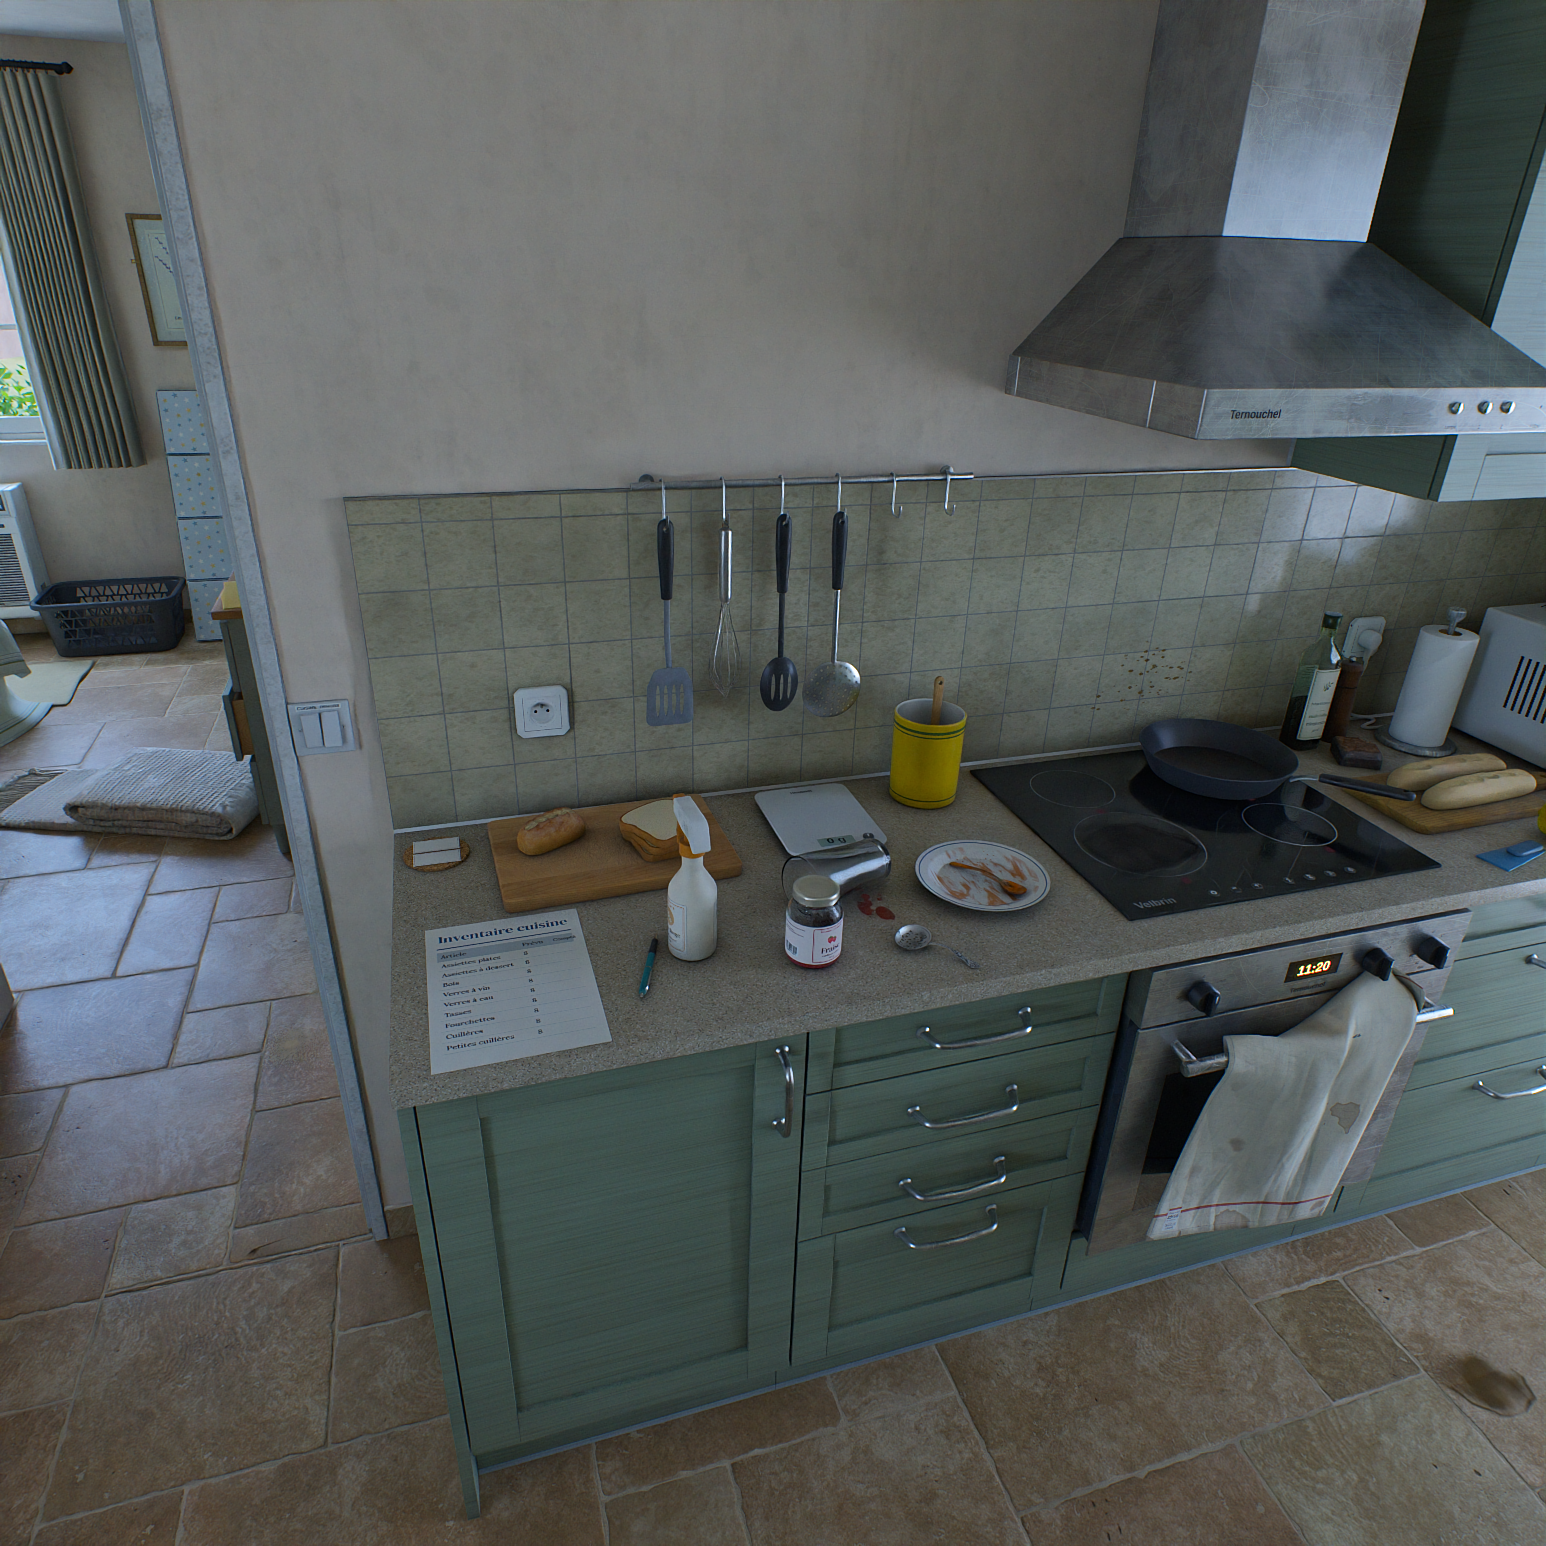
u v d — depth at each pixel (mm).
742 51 1377
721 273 1487
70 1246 2027
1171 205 1517
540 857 1594
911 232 1542
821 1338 1680
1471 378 1377
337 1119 2341
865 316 1574
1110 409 1426
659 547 1558
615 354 1491
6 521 4761
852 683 1754
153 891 3141
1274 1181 1673
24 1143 2255
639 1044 1255
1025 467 1763
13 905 3055
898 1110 1513
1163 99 1509
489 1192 1346
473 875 1584
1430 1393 1836
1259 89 1358
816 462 1649
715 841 1652
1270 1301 1992
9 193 4348
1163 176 1527
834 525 1628
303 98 1261
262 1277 1978
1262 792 1857
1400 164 1631
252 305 1336
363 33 1252
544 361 1467
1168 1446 1740
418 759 1653
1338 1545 1612
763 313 1528
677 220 1441
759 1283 1574
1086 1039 1558
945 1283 1730
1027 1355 1879
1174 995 1510
